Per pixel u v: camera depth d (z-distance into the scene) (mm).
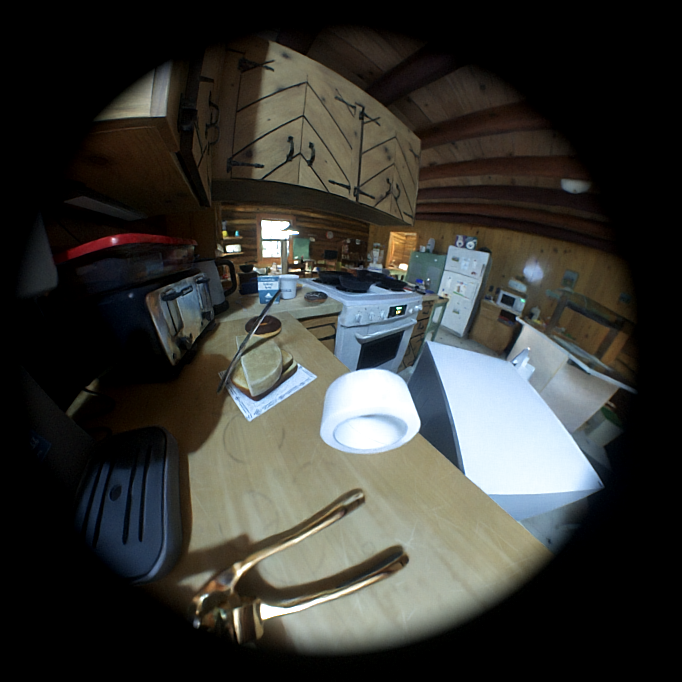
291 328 473
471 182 1075
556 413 559
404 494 126
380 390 139
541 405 275
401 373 1687
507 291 2011
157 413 176
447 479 132
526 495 112
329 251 4129
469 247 2124
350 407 132
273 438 187
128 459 86
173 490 88
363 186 697
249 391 221
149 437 117
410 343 1366
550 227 904
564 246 931
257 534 88
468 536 70
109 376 173
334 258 4311
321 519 99
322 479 147
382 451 170
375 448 166
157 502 68
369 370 165
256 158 417
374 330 921
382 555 74
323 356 361
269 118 332
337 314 776
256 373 216
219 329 440
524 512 141
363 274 1218
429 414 430
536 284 1509
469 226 2265
